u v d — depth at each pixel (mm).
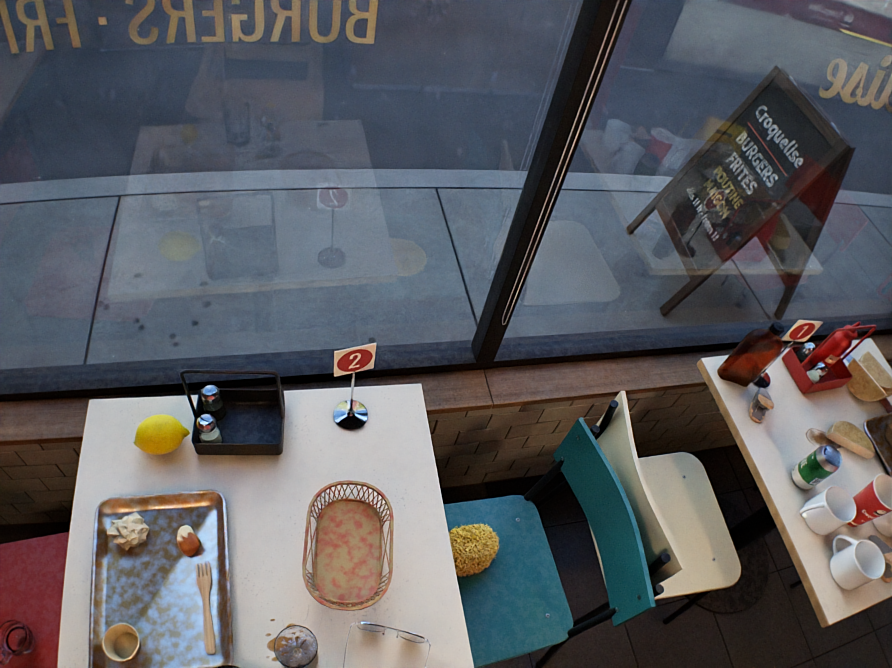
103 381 1304
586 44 861
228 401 1174
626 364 1634
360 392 1248
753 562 1913
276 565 999
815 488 1280
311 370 1423
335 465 1137
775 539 2001
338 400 1227
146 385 1319
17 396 1248
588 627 1205
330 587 991
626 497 1122
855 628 1815
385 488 1125
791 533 1197
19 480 1383
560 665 1639
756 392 1422
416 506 1113
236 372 993
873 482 1153
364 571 1018
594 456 1192
